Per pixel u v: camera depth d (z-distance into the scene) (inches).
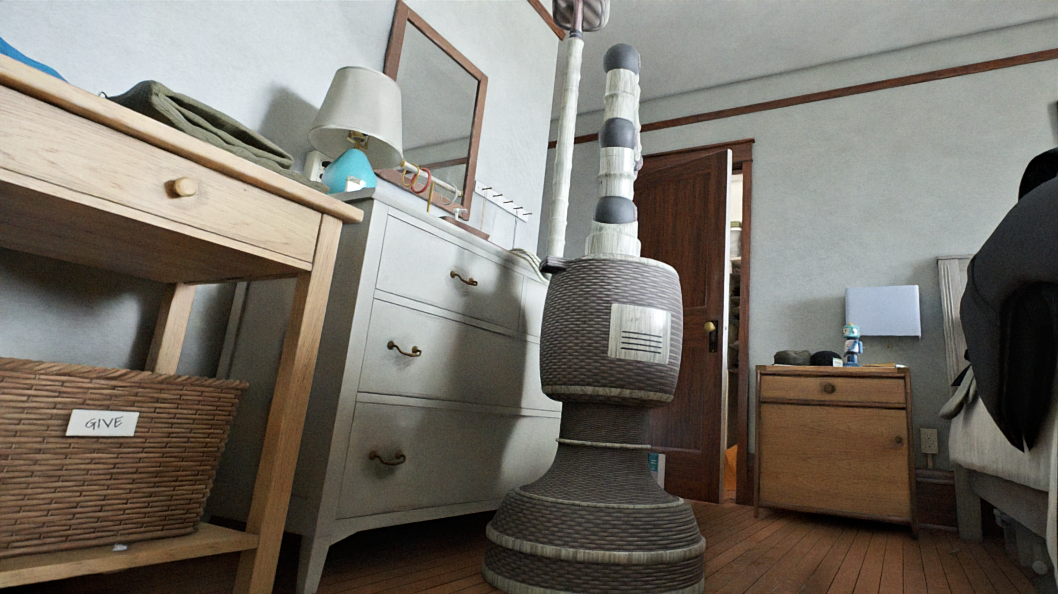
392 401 52.65
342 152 65.22
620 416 54.82
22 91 29.17
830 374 102.66
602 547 46.69
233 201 38.30
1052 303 26.12
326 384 49.25
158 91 34.94
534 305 73.97
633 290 54.60
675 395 128.26
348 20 73.03
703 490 118.01
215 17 58.54
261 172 38.73
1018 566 75.61
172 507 36.66
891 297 112.45
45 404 30.96
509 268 69.46
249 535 38.68
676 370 57.06
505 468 67.26
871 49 130.68
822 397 102.80
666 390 55.63
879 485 95.62
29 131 29.37
